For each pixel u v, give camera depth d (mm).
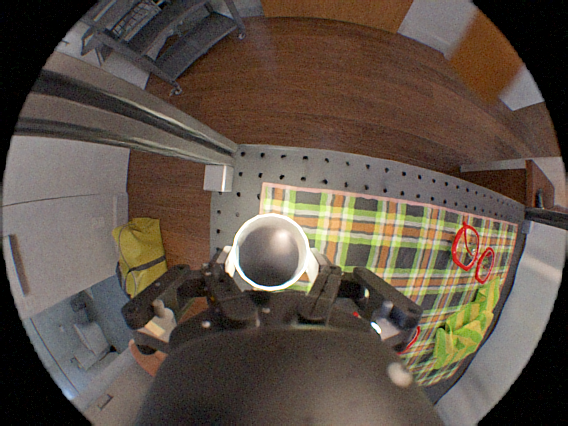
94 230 906
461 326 219
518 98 472
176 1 512
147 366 1000
